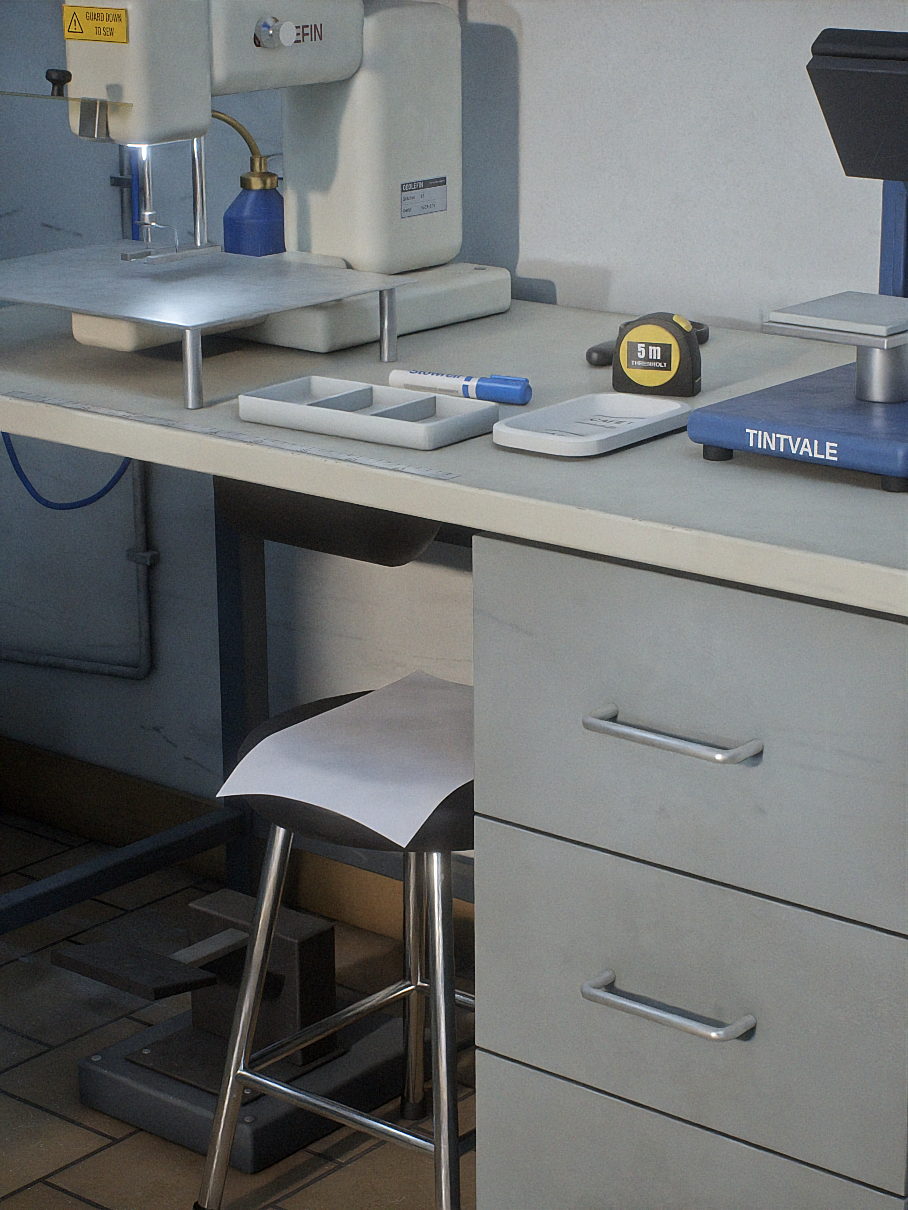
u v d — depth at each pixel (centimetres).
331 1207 255.9
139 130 239.5
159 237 315.2
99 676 339.3
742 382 241.0
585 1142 216.1
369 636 308.2
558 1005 214.6
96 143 318.4
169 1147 267.5
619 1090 212.5
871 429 205.3
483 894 217.1
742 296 265.9
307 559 311.7
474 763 214.6
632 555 197.2
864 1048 196.5
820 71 207.6
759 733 196.2
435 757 234.3
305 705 249.1
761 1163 205.1
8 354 255.4
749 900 200.2
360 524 265.4
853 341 206.1
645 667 201.5
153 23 237.7
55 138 322.6
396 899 313.4
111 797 341.4
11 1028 293.5
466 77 281.4
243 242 288.7
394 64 260.4
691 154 265.9
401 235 265.5
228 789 234.7
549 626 206.5
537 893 213.4
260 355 254.0
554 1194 219.5
